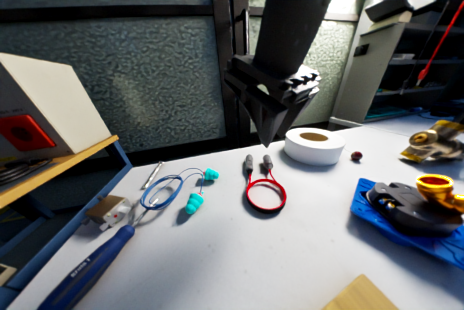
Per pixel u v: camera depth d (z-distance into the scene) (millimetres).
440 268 120
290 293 118
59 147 291
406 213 134
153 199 247
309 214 193
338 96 670
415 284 113
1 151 264
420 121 525
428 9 395
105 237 182
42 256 208
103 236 183
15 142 259
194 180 292
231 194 245
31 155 284
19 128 260
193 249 162
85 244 173
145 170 347
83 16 339
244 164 336
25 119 245
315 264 137
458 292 105
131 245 170
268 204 217
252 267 140
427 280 114
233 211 210
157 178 309
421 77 368
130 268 145
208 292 124
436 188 127
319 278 126
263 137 180
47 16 321
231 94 552
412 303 103
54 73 285
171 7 376
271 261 144
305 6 81
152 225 196
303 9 82
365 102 519
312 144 296
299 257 144
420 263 126
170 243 170
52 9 317
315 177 267
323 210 196
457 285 109
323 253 145
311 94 139
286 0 82
